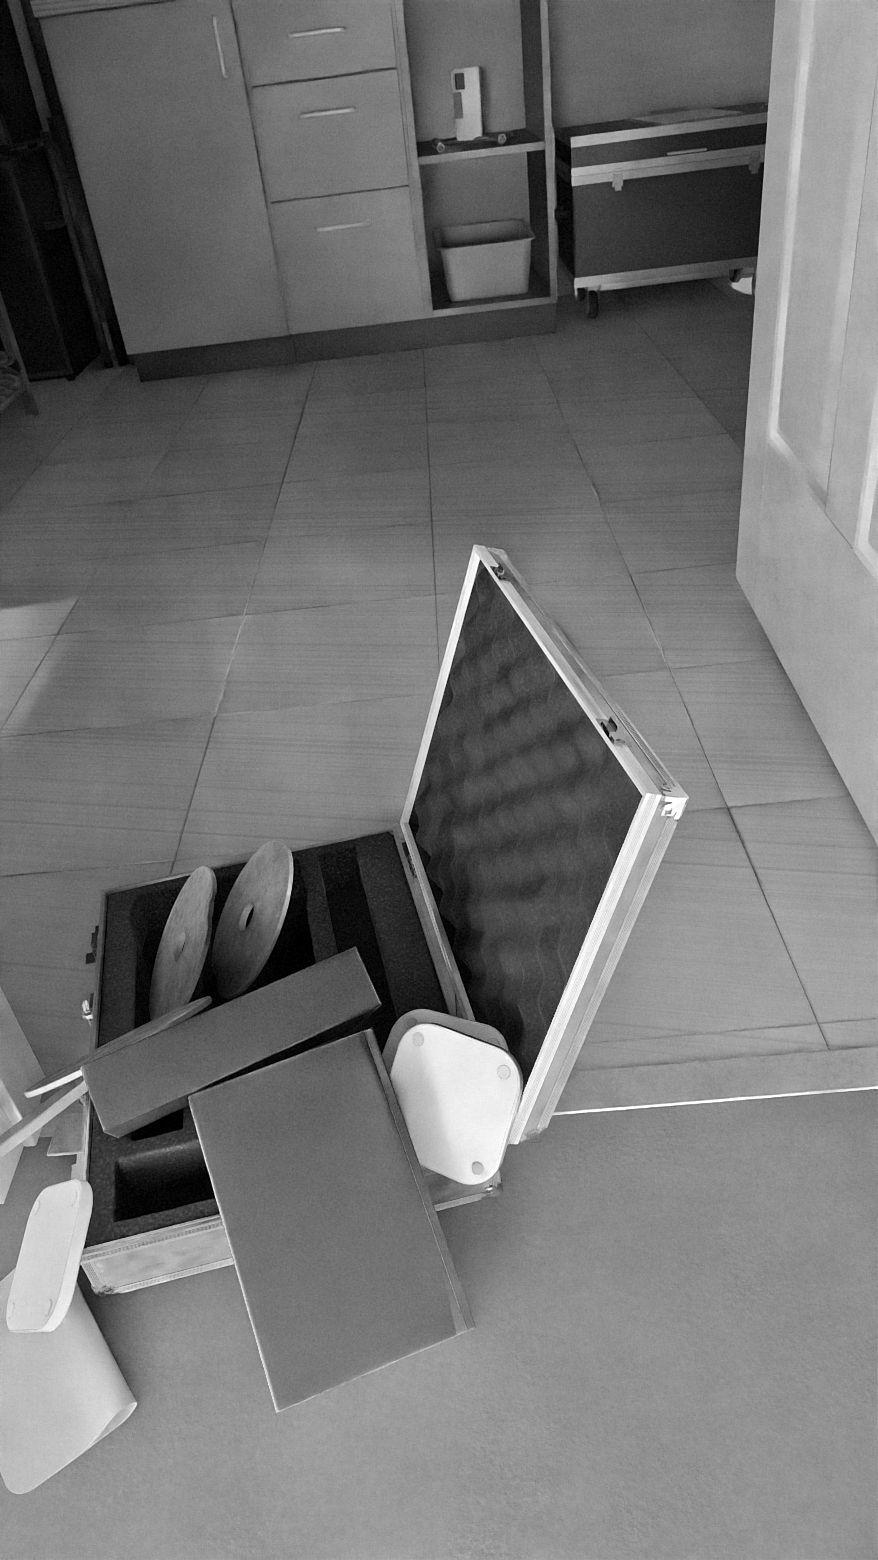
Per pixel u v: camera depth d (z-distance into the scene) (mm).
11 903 1119
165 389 2891
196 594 1730
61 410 2825
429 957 938
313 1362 643
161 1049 686
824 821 1084
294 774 1262
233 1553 607
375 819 1171
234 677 1480
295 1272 660
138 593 1759
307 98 2540
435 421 2375
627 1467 621
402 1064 743
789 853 1050
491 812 852
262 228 2702
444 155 2649
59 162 3100
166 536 1964
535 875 767
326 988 722
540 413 2339
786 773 1158
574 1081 848
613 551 1690
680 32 2943
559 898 704
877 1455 612
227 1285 741
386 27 2461
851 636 1055
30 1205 812
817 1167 766
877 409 945
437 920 931
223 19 2447
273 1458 646
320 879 1007
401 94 2555
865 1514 589
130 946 957
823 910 979
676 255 2860
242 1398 677
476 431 2282
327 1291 657
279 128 2575
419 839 1026
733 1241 727
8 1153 830
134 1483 643
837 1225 728
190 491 2160
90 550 1948
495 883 839
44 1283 701
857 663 1044
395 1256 666
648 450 2065
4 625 1711
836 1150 775
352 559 1779
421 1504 617
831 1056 841
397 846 1040
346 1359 644
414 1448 642
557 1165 790
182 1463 649
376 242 2726
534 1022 742
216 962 972
